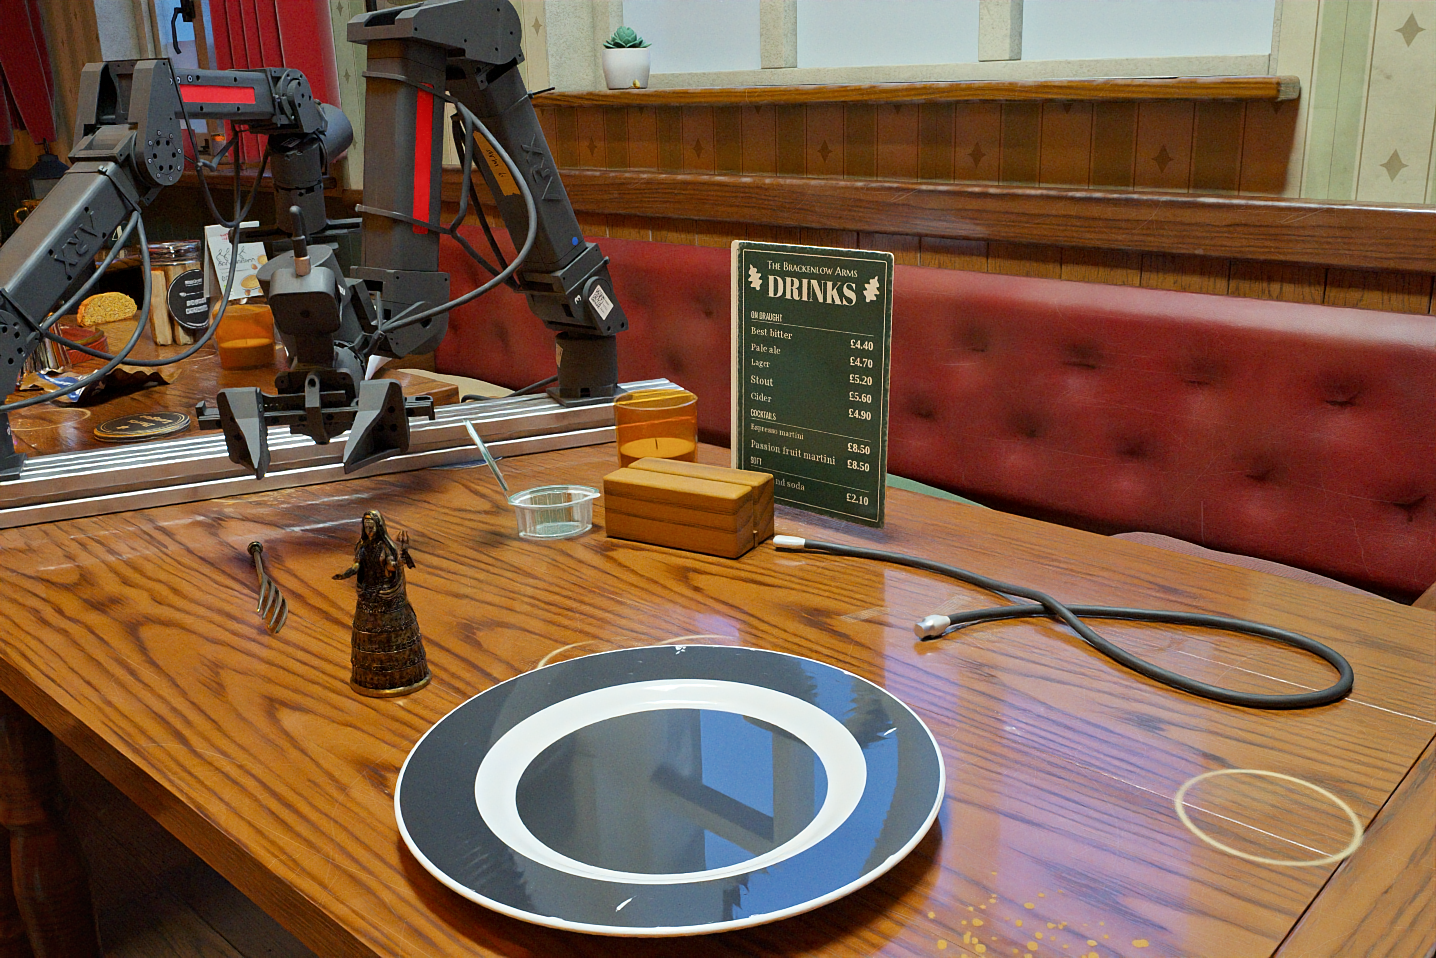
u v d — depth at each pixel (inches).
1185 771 25.33
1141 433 59.95
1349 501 53.94
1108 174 62.47
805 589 34.99
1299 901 21.24
